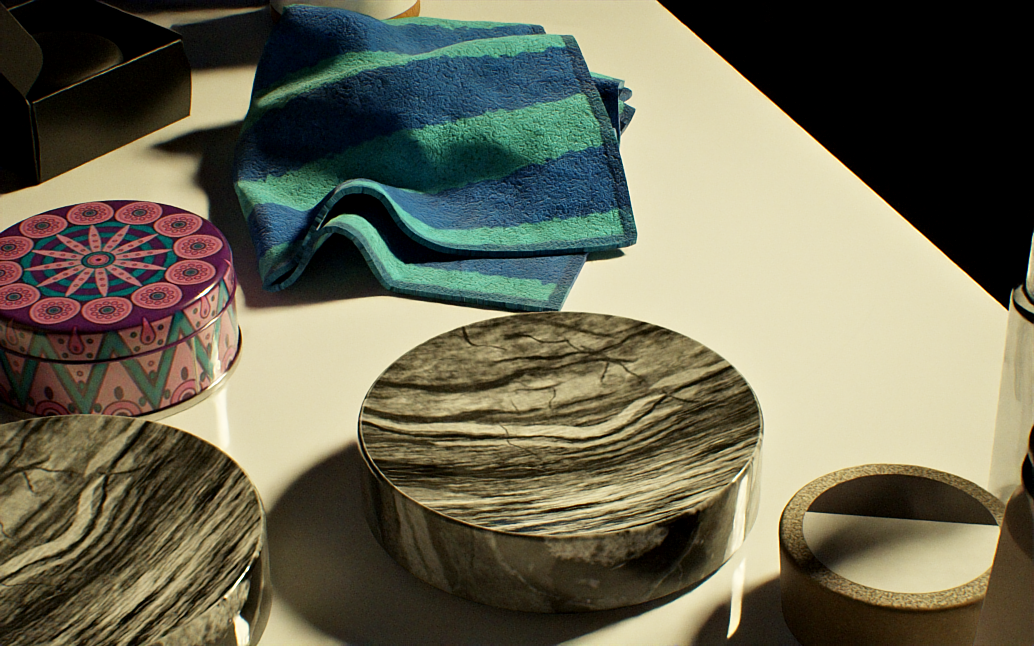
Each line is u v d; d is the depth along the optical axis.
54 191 0.769
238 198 0.749
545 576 0.558
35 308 0.635
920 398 0.652
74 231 0.674
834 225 0.742
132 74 0.785
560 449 0.602
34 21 0.834
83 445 0.594
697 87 0.834
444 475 0.584
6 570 0.557
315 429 0.641
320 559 0.589
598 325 0.640
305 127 0.761
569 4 0.902
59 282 0.647
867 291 0.705
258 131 0.766
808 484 0.572
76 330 0.626
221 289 0.650
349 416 0.647
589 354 0.633
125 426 0.597
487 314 0.695
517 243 0.724
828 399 0.652
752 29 2.585
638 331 0.637
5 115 0.770
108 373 0.633
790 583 0.550
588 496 0.579
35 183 0.774
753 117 0.812
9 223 0.750
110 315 0.631
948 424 0.640
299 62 0.783
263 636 0.562
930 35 2.568
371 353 0.676
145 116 0.798
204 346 0.649
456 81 0.761
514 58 0.770
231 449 0.633
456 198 0.747
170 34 0.806
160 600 0.540
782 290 0.706
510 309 0.698
